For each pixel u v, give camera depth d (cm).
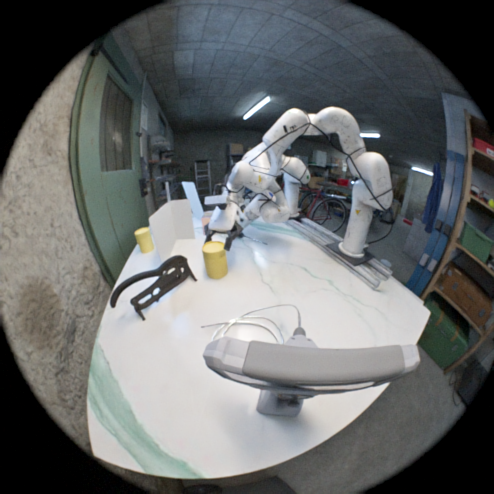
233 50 56.1
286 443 11.9
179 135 324.1
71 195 28.1
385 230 304.3
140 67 42.2
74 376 12.1
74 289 28.5
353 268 54.0
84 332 27.2
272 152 43.1
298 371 6.4
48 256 17.2
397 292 42.4
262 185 51.7
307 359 6.9
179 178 368.7
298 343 17.5
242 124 320.5
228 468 6.8
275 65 81.0
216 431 13.9
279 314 39.6
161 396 17.9
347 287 47.6
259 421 16.4
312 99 152.1
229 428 14.8
